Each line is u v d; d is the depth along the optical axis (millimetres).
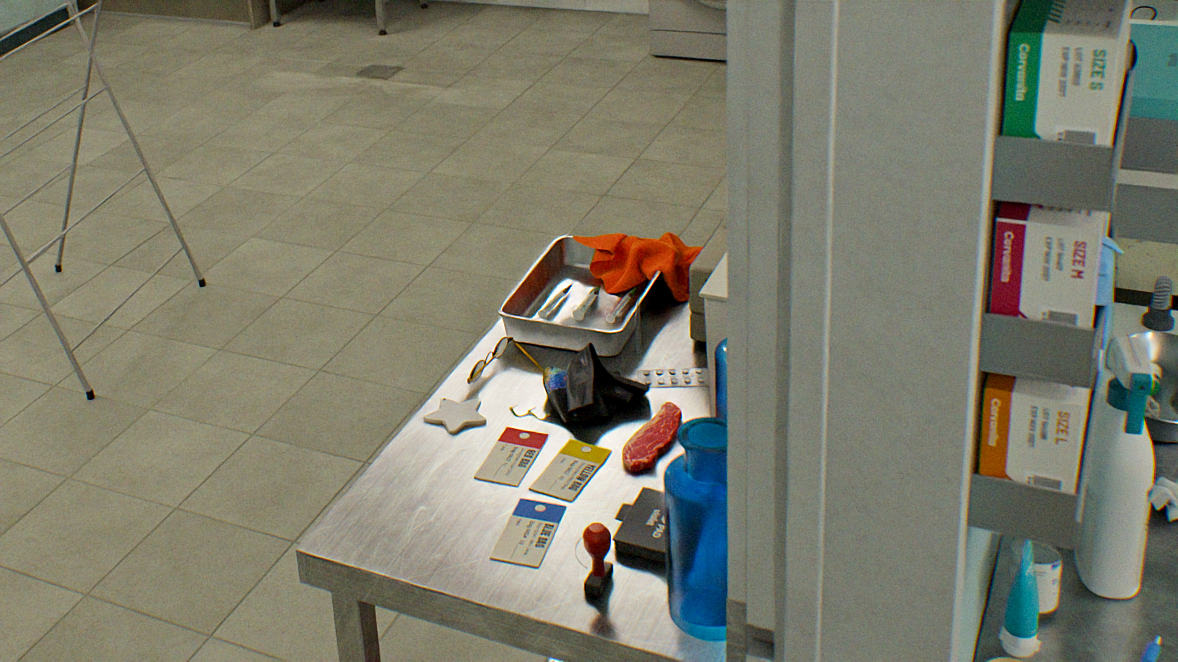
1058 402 1069
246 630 2678
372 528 1601
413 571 1525
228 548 2913
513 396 1828
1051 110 999
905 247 953
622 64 5451
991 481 1110
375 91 5422
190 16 6559
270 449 3234
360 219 4350
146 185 4761
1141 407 1309
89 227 4483
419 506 1630
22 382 3618
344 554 1562
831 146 943
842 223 969
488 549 1548
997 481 1108
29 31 6469
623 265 2095
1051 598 1363
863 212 959
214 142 5076
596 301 2038
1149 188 1545
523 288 2020
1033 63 994
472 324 3683
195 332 3779
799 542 1062
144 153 5038
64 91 5767
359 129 5064
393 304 3823
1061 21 1004
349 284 3955
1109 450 1347
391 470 1701
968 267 937
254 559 2872
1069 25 994
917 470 1007
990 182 1032
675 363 1866
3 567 2925
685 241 4011
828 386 1018
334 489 3069
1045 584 1356
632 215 4200
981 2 874
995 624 1373
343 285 3953
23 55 6289
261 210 4482
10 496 3156
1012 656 1332
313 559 1569
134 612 2755
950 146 915
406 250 4122
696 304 1882
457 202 4401
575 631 1419
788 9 935
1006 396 1087
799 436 1030
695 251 2123
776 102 961
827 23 913
